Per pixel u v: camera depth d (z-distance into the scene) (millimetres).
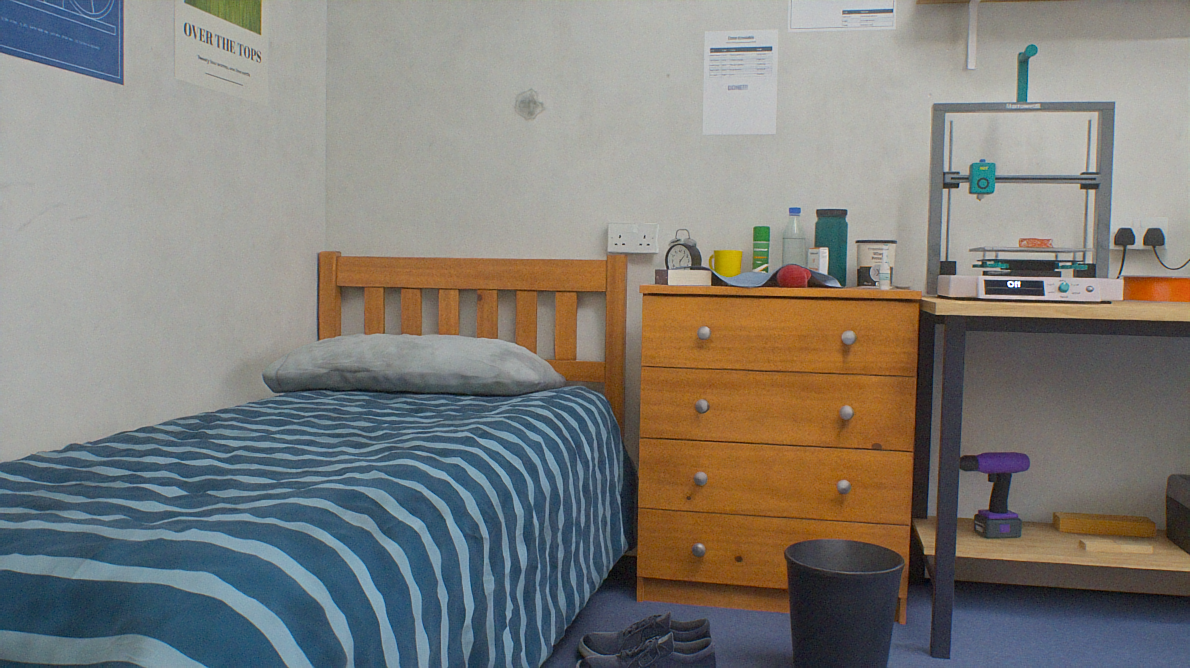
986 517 2478
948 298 2433
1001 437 2693
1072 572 2655
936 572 2152
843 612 1893
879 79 2707
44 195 1938
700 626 2140
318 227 3044
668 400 2450
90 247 2072
